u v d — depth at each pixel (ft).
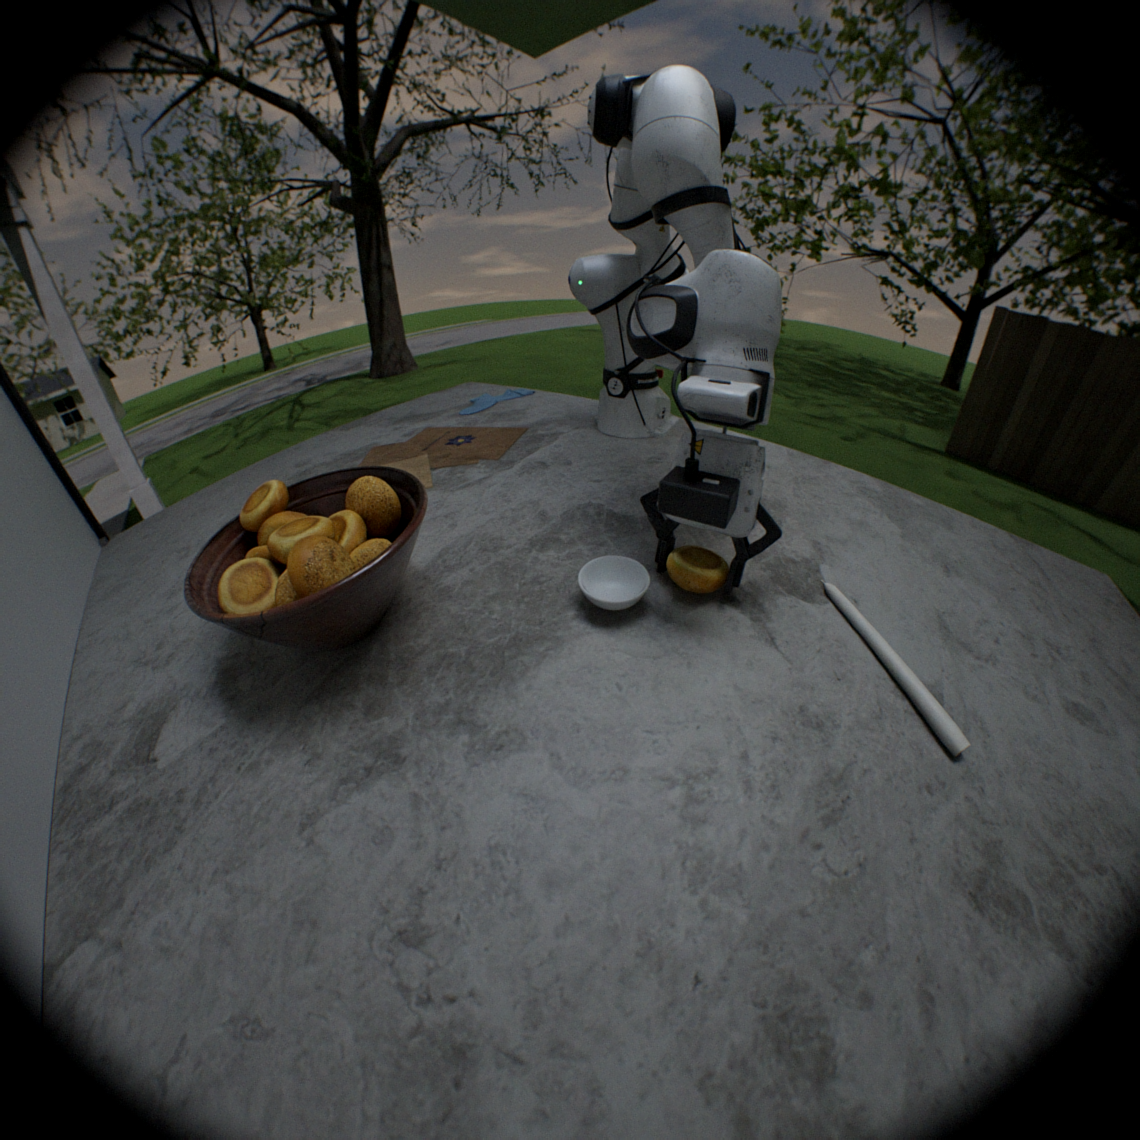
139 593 1.590
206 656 1.252
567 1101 0.384
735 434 2.836
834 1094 0.335
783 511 1.920
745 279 0.955
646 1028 0.477
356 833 0.805
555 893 0.712
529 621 1.392
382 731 1.050
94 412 5.559
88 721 0.948
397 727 1.063
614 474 2.278
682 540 1.737
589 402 3.527
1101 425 7.178
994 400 9.554
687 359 1.180
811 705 1.039
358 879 0.714
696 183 1.048
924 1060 0.335
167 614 1.451
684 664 1.210
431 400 3.983
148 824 0.718
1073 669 0.922
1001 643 1.090
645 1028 0.477
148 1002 0.409
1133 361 5.844
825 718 0.996
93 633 1.333
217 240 36.555
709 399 1.006
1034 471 9.432
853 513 1.902
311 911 0.637
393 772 0.949
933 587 1.390
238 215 37.131
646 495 1.473
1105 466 7.502
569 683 1.180
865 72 16.410
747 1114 0.339
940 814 0.695
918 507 1.965
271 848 0.741
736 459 1.198
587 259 2.060
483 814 0.867
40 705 0.850
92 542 1.940
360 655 1.280
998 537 1.685
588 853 0.784
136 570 1.778
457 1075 0.414
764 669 1.165
